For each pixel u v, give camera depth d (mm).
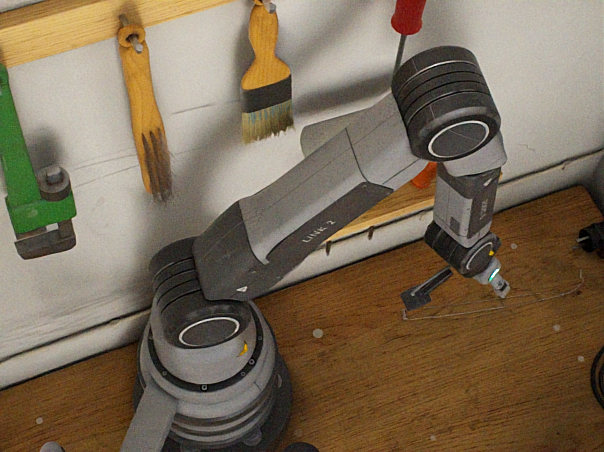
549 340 1602
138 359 1393
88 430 1529
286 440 1526
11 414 1538
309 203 1099
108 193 1262
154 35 1070
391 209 1411
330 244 1473
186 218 1372
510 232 1684
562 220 1695
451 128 1008
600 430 1541
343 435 1530
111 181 1245
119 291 1461
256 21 1031
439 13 1220
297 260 1161
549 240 1679
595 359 1584
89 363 1574
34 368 1549
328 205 1092
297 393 1558
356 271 1649
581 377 1577
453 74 1015
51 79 1067
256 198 1150
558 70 1423
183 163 1270
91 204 1267
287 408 1498
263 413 1446
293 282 1641
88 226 1303
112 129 1167
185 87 1155
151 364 1339
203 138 1243
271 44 1062
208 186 1331
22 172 1077
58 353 1539
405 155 1045
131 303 1501
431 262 1658
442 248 1281
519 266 1657
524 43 1338
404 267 1653
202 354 1271
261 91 1113
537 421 1545
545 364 1585
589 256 1667
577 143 1619
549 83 1442
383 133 1051
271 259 1144
